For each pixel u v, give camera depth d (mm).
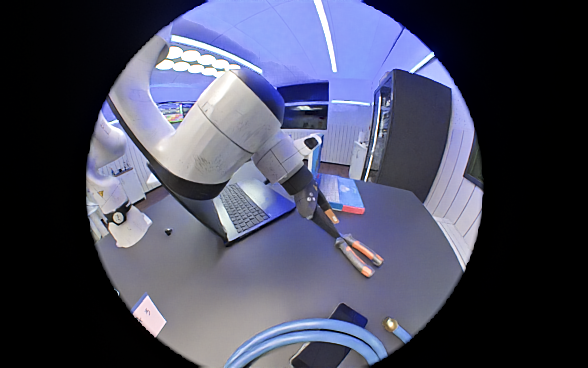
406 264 184
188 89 2292
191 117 84
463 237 193
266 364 62
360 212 377
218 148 98
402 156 613
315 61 1797
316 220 200
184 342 61
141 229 245
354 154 2268
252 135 107
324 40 1083
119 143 153
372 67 1511
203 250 255
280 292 183
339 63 1721
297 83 3147
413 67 523
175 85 1841
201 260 228
